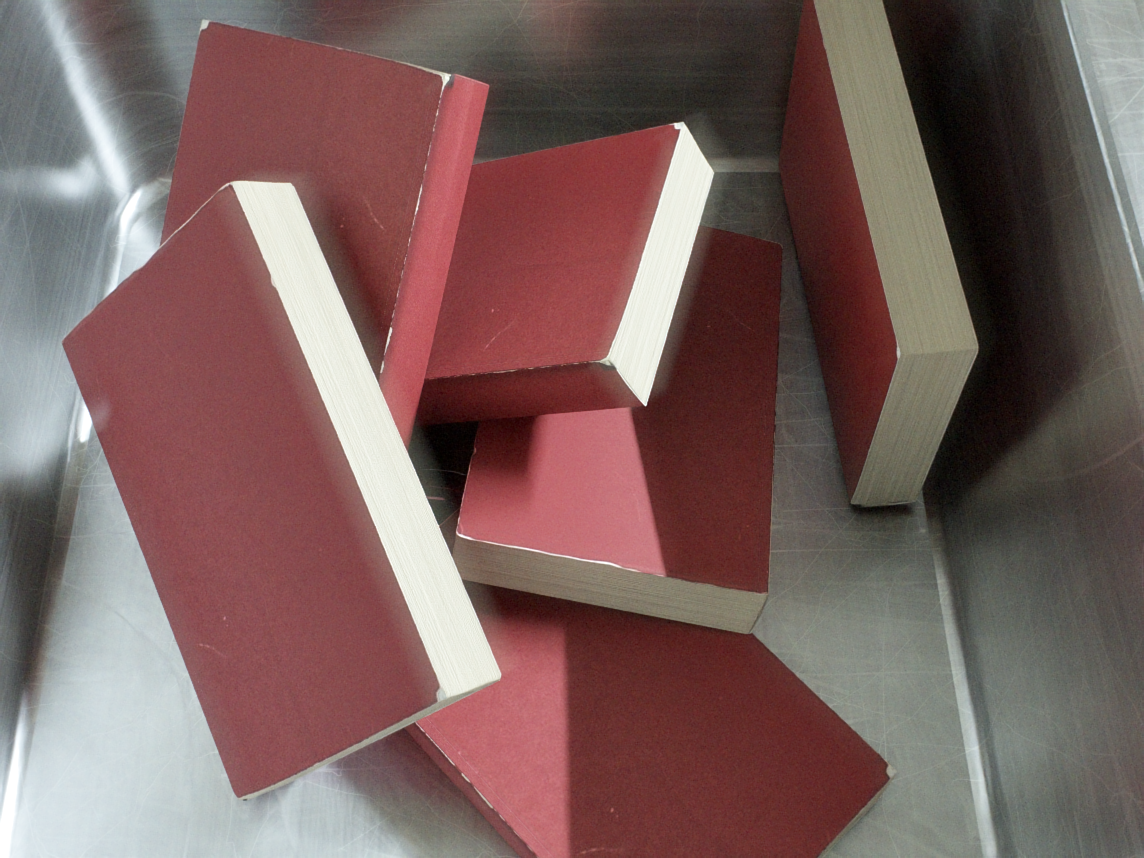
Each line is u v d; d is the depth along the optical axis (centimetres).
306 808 48.4
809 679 51.2
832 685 51.1
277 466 43.9
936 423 49.2
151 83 58.8
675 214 48.9
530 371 46.2
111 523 53.8
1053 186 45.4
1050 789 44.3
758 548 48.4
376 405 44.1
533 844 45.4
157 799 48.5
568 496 48.4
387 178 45.7
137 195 61.7
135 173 61.3
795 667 51.4
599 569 47.2
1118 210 40.9
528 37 57.7
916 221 47.8
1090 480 42.1
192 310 45.6
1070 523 43.4
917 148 49.3
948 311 45.8
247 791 46.5
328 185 46.9
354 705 43.0
